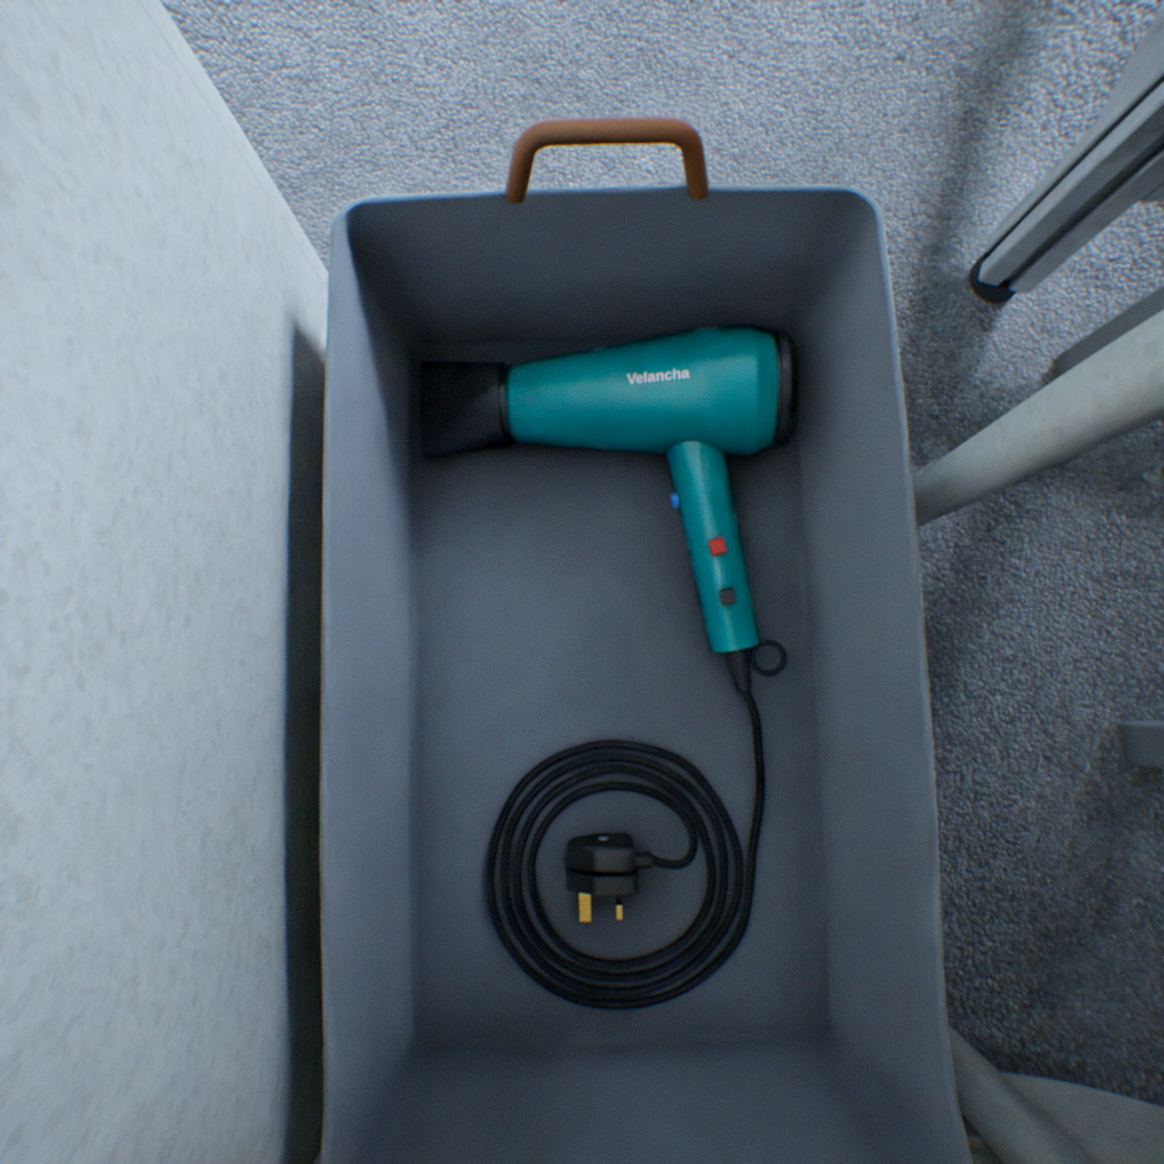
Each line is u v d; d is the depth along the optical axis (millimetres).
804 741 509
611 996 486
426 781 507
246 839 340
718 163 564
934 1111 342
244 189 351
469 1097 423
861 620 421
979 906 500
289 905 387
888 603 383
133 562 258
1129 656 519
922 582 526
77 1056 228
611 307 498
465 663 516
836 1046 460
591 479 530
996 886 501
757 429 463
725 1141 374
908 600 360
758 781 495
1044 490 533
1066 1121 453
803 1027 487
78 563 227
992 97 568
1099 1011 492
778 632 517
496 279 459
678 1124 390
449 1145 377
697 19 578
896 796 378
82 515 230
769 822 503
